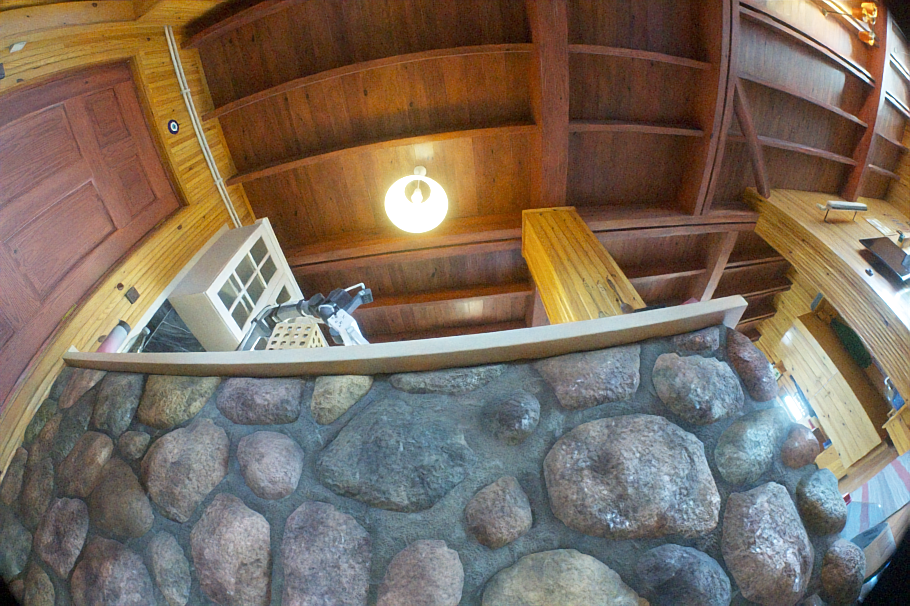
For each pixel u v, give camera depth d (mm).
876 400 1154
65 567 199
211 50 1507
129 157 1152
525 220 2109
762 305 3200
